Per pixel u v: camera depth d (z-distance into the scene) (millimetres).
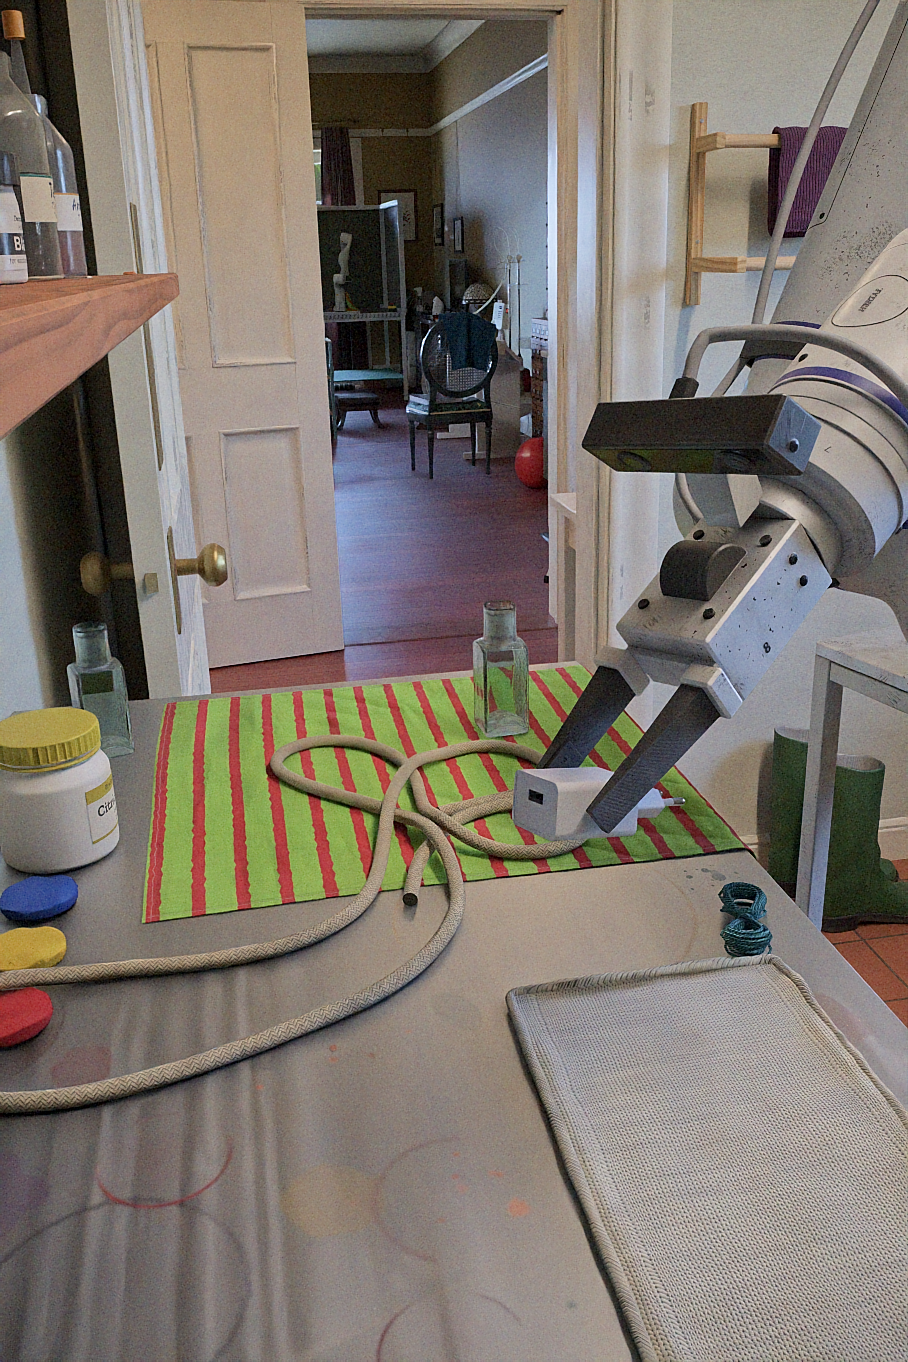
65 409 1780
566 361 4069
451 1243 528
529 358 8882
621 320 2154
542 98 7910
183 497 1857
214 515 3896
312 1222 542
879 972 2263
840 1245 513
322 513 4025
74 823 851
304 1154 584
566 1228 534
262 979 728
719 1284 496
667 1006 681
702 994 691
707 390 2243
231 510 3918
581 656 2541
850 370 590
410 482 7321
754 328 577
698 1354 464
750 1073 625
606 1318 488
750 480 575
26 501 1384
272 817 937
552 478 4357
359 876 844
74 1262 523
